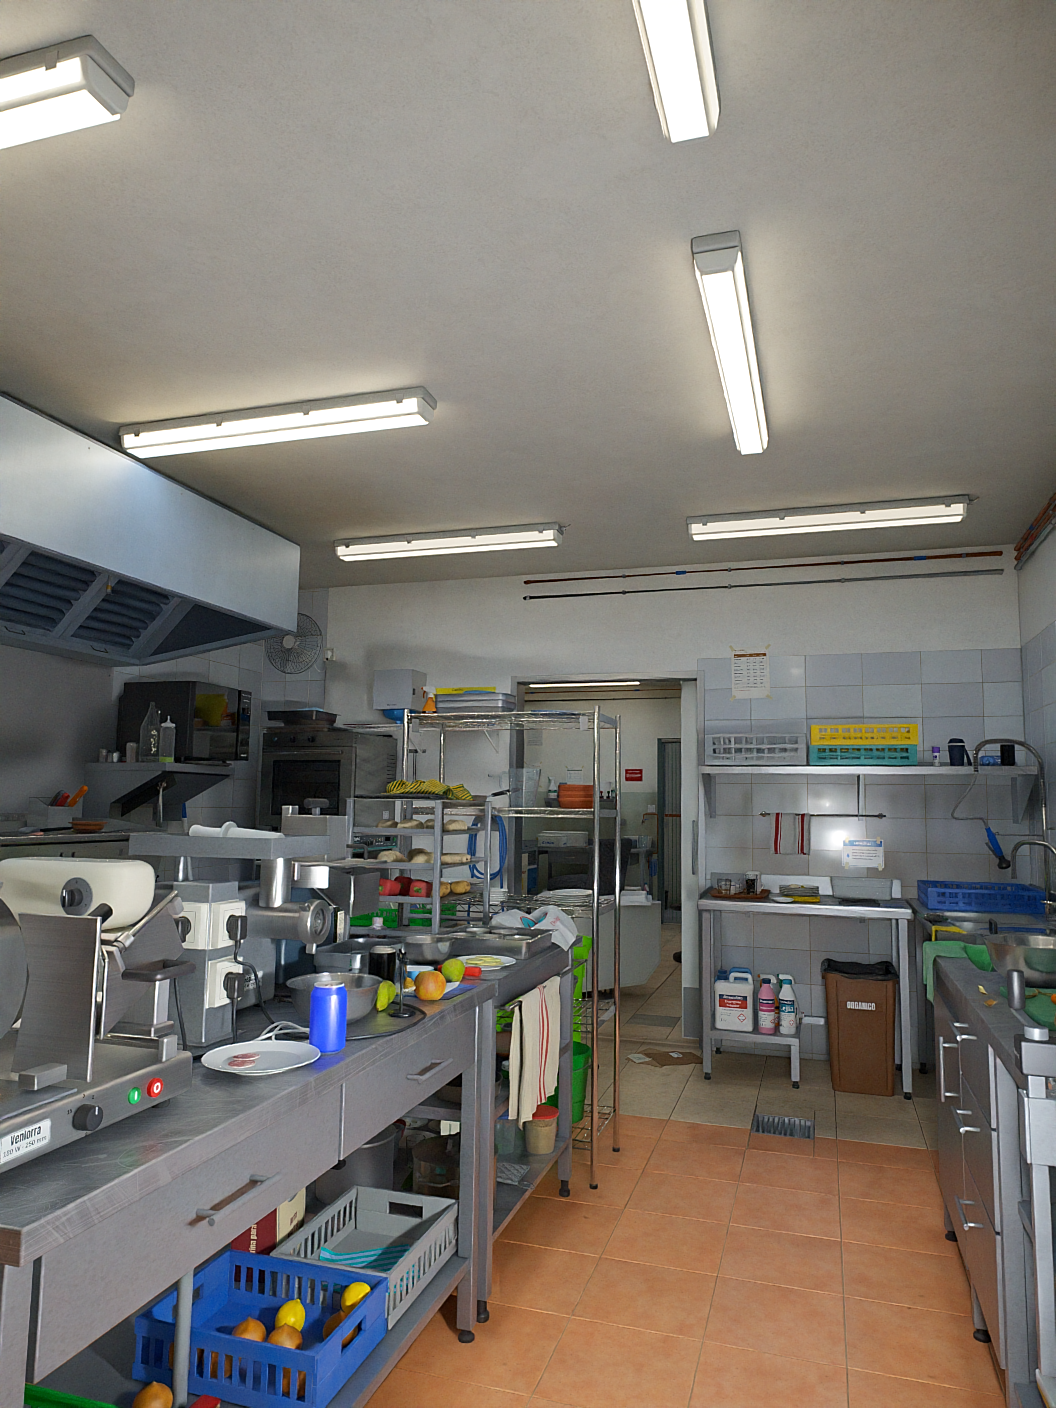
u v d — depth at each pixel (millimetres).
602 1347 2271
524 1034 2506
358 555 4965
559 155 2017
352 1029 1875
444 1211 2357
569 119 1911
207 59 1770
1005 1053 1687
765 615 5239
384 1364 1861
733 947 5095
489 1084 2429
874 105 1861
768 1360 2227
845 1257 2745
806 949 4981
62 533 3168
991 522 4533
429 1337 2303
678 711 10701
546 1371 2172
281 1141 1505
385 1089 1862
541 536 4640
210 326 2765
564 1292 2526
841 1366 2210
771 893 5016
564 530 4662
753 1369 2191
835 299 2571
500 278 2492
